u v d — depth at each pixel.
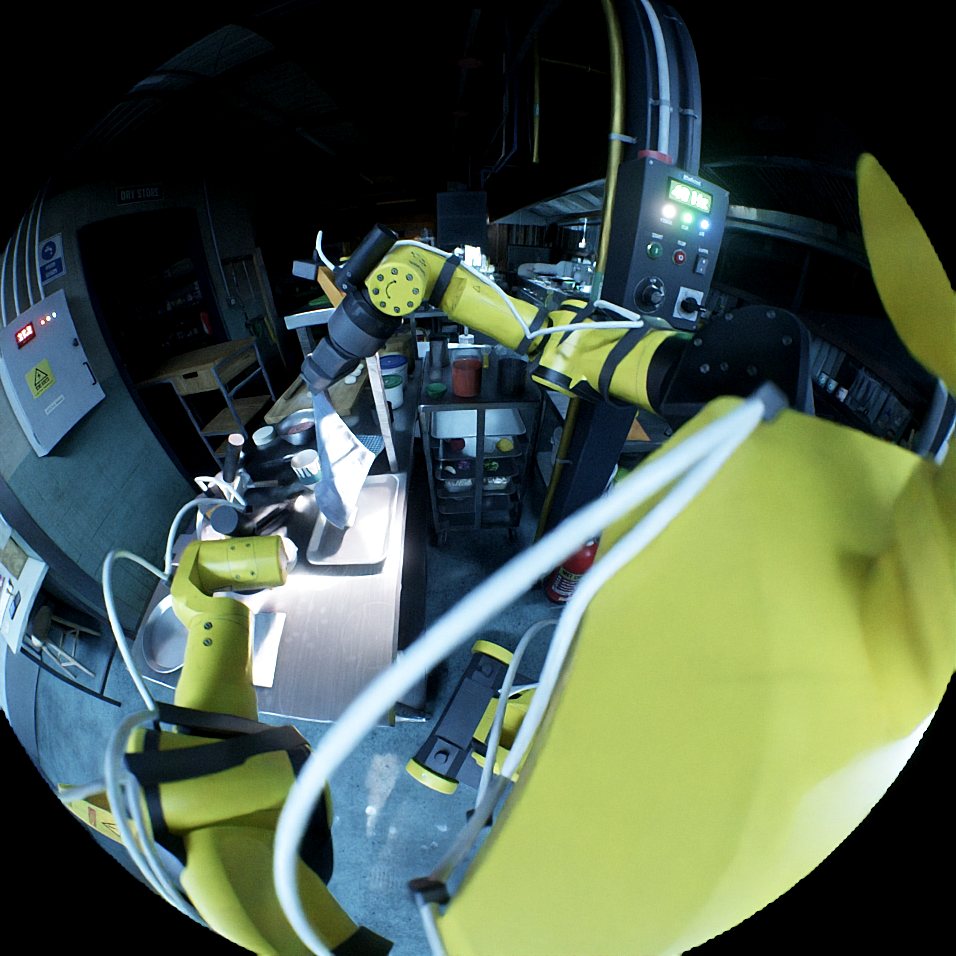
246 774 0.099
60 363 0.521
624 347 0.269
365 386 1.249
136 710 0.736
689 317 0.462
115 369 0.953
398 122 2.525
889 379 0.706
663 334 0.235
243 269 1.995
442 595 1.416
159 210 0.867
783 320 0.117
